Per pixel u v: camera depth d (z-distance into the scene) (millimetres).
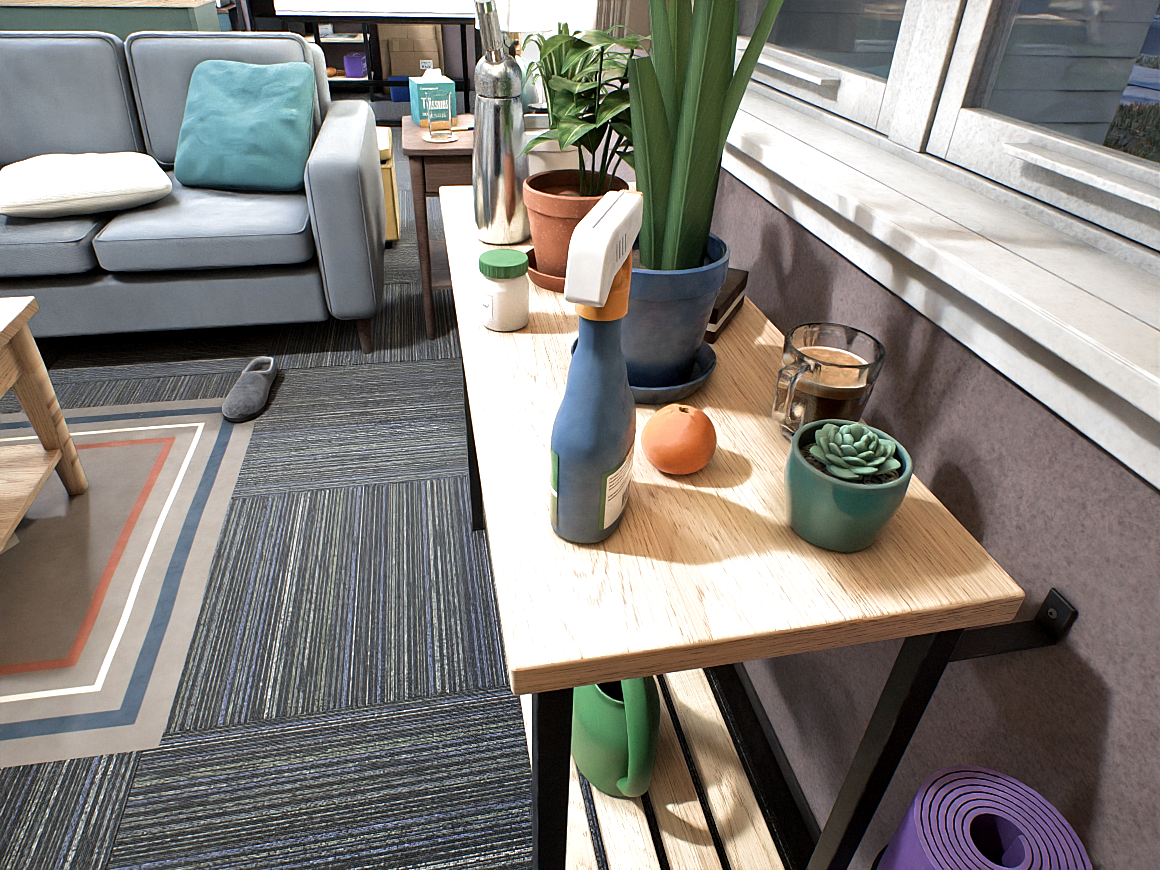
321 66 2409
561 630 452
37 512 1617
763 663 1136
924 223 633
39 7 2314
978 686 662
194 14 2397
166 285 1995
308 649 1337
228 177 2143
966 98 737
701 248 622
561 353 752
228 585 1460
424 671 1305
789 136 906
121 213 2016
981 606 486
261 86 2153
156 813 1079
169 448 1831
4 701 1222
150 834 1054
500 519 536
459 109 5500
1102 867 543
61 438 1589
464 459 1836
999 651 557
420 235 2166
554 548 512
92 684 1257
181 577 1471
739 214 1084
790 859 1055
